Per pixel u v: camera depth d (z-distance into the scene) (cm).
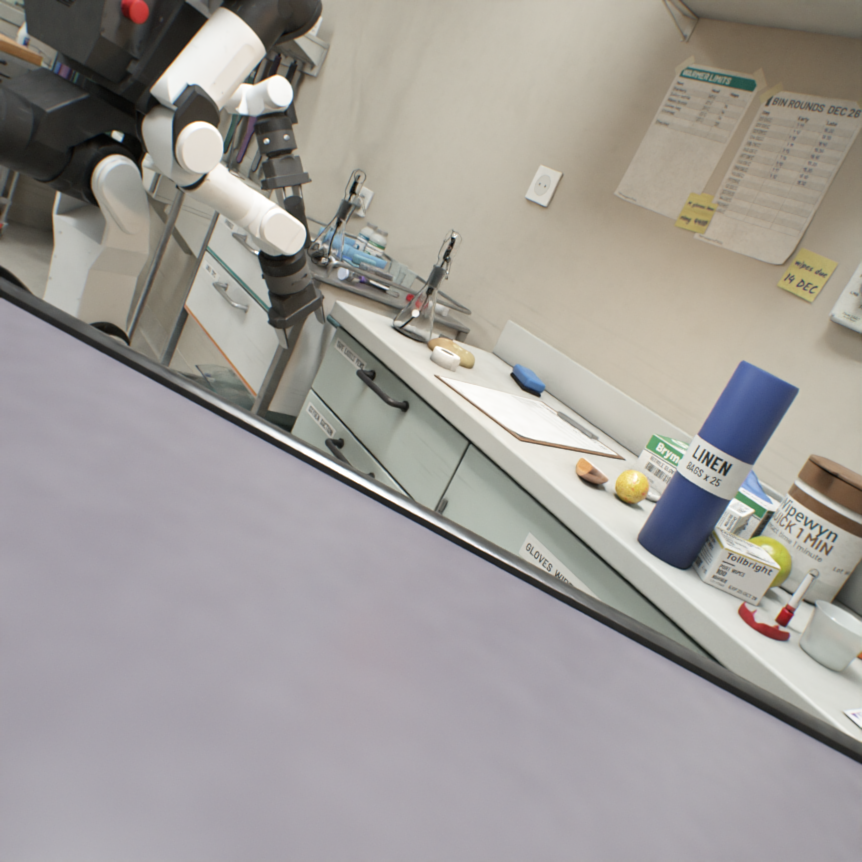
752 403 91.2
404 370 136.0
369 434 142.4
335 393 153.2
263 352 173.3
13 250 392.0
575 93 183.9
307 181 185.0
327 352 158.1
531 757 21.1
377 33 257.5
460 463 123.7
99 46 116.1
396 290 195.0
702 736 26.6
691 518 95.0
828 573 108.6
